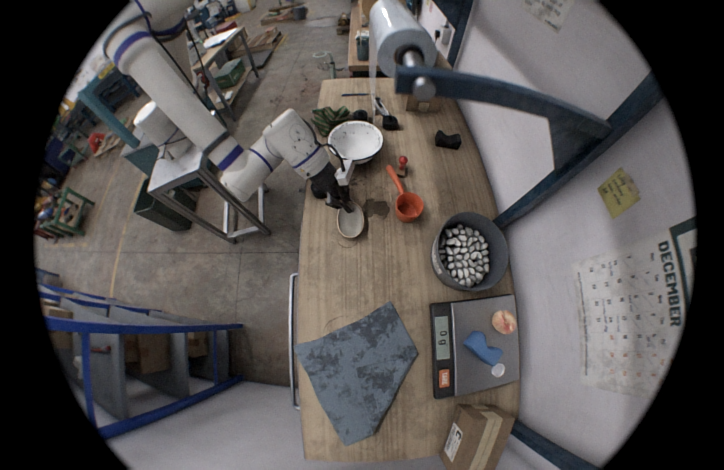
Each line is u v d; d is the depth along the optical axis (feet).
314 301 1.906
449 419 1.496
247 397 3.079
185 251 5.029
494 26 1.501
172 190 4.448
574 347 1.043
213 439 1.567
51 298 1.208
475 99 0.681
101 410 0.942
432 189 2.309
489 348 1.500
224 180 1.550
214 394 2.858
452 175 2.381
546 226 1.478
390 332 1.808
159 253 4.994
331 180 1.809
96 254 4.911
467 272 1.863
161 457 0.883
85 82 10.656
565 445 0.762
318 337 1.793
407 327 1.824
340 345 1.768
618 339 0.679
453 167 2.423
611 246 0.829
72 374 1.009
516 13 1.110
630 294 0.654
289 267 4.917
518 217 1.789
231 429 1.913
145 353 1.982
